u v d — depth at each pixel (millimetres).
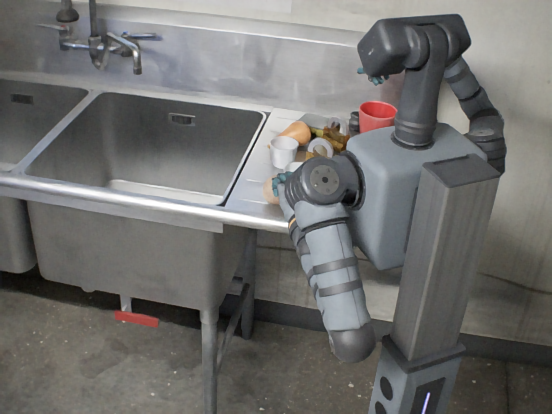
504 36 1906
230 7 2019
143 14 2045
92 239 1768
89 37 2047
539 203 2157
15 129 2283
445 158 1219
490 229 2242
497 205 2191
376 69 1181
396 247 1267
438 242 1162
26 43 2150
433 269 1194
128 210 1644
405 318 1296
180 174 2248
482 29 1909
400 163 1193
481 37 1921
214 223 1615
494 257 2295
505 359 2509
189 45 2053
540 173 2103
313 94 2061
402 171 1180
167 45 2066
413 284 1249
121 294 1854
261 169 1803
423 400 1379
